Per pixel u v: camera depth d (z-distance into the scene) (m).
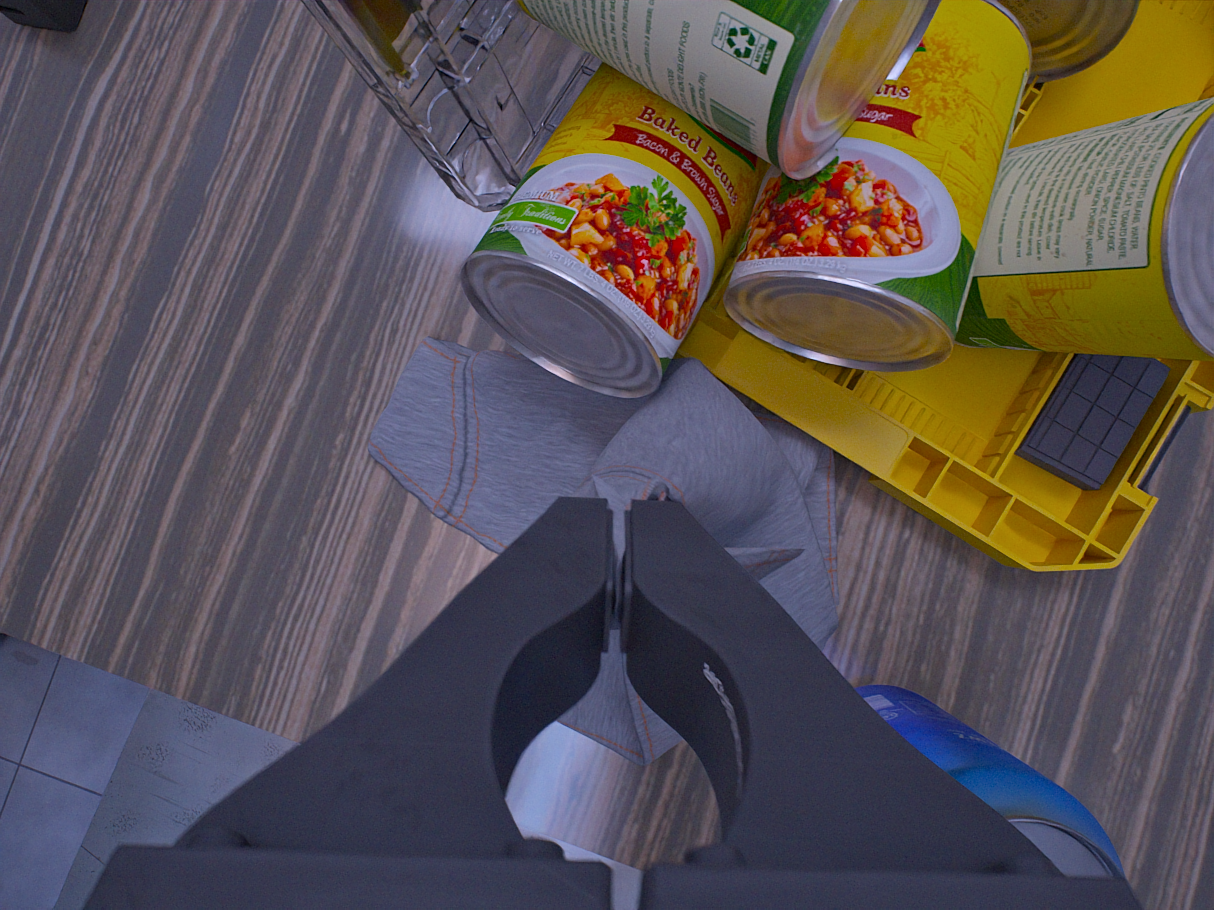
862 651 0.302
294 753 0.081
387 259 0.331
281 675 0.314
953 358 0.311
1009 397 0.308
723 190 0.241
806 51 0.167
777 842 0.074
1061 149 0.238
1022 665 0.298
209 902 0.059
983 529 0.290
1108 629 0.298
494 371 0.302
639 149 0.229
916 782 0.081
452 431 0.315
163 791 0.561
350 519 0.319
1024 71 0.239
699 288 0.243
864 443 0.289
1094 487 0.286
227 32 0.347
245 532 0.321
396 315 0.328
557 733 0.305
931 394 0.310
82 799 1.033
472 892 0.061
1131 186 0.205
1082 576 0.301
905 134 0.219
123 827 0.560
